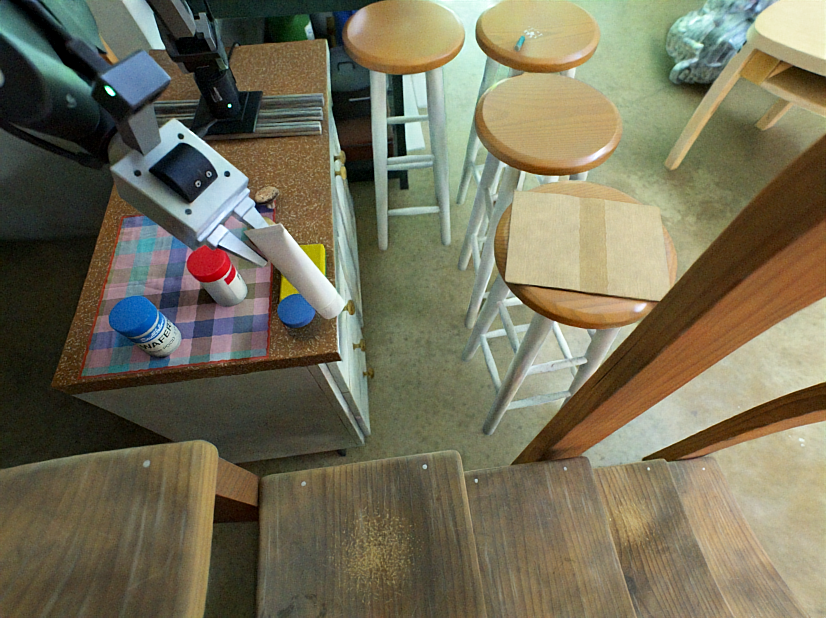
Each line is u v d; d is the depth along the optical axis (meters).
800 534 1.219
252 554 1.199
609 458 1.313
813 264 0.281
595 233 0.779
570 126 0.933
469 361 1.470
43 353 1.504
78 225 1.686
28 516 0.356
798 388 1.413
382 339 1.514
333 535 0.519
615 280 0.733
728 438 0.935
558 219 0.797
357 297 1.340
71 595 0.330
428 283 1.626
